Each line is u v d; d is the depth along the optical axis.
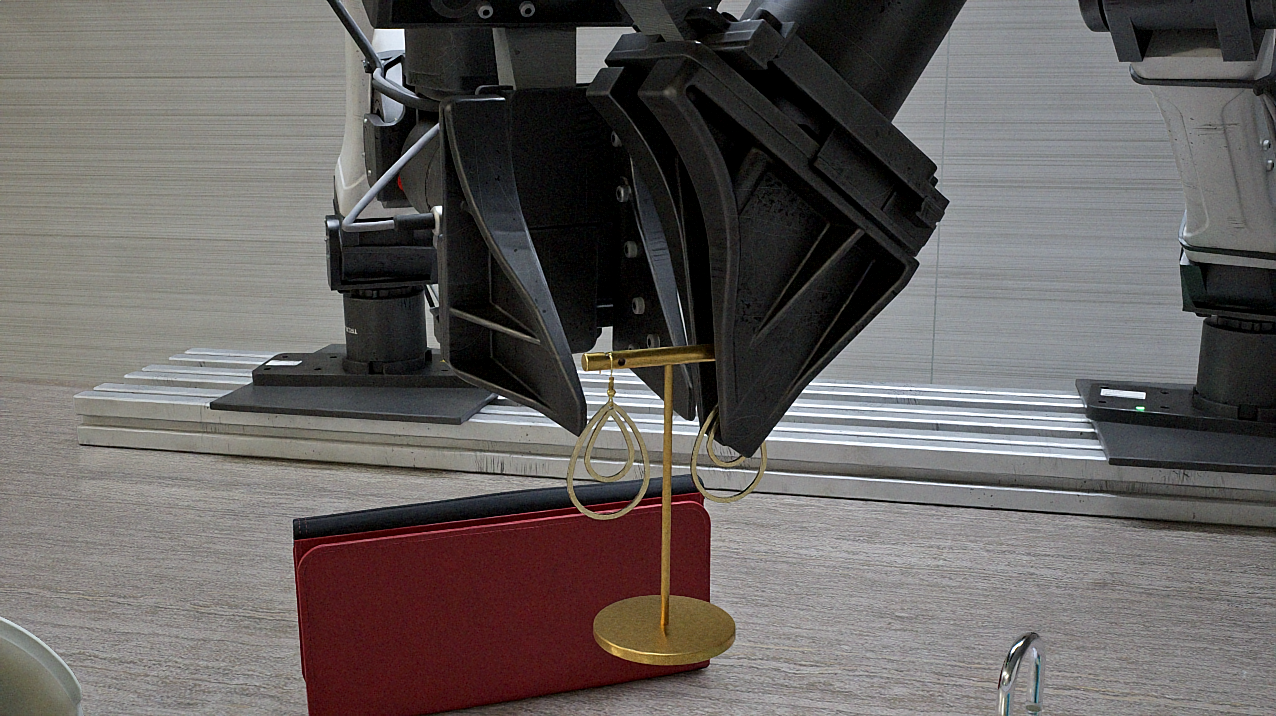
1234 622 0.649
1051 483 0.806
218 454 0.938
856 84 0.359
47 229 2.947
